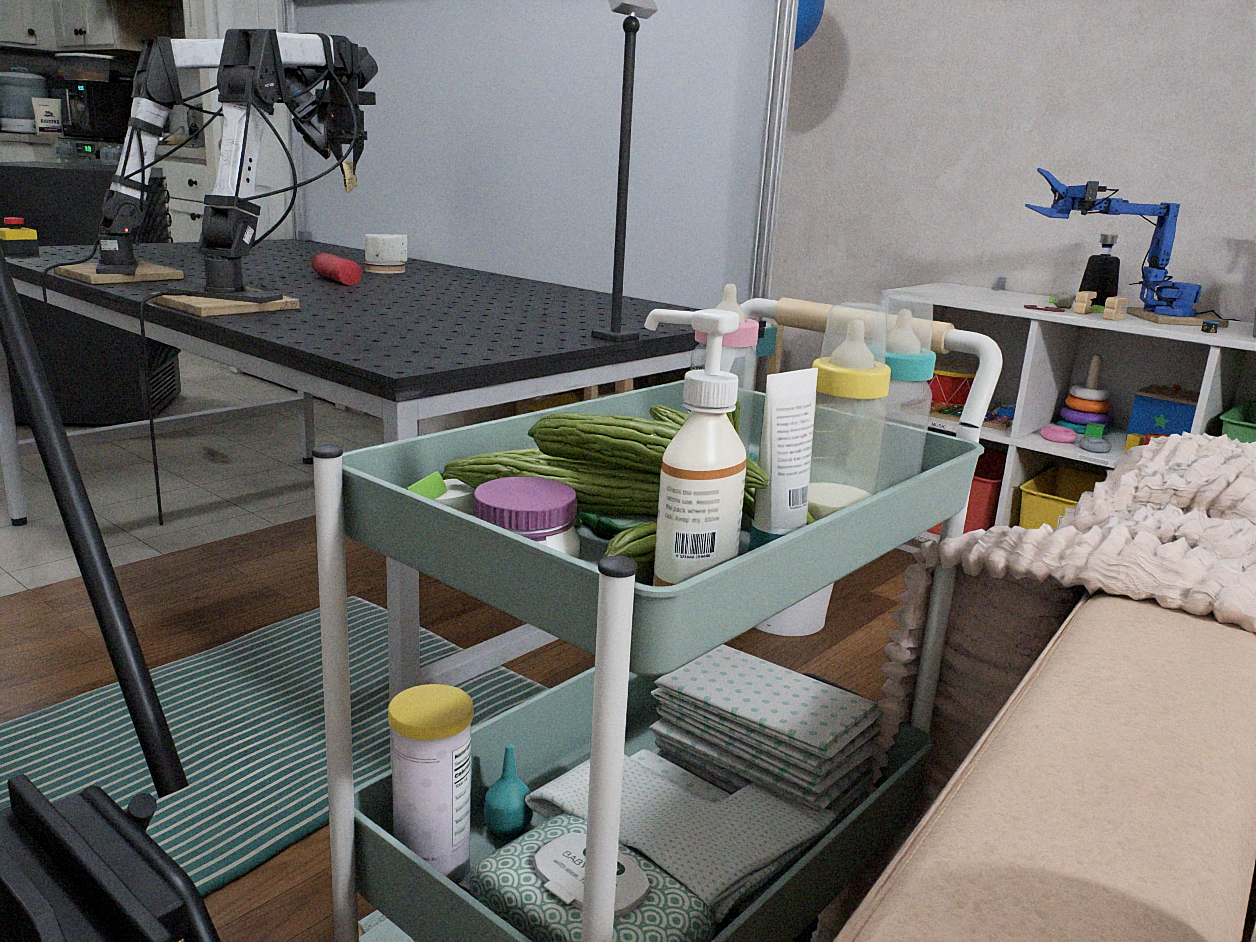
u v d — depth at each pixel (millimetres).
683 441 591
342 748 749
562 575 571
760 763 908
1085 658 691
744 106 1936
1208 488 926
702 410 588
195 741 1707
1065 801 530
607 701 539
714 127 1990
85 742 1686
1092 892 463
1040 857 485
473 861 861
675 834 809
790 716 906
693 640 563
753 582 597
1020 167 2690
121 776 1605
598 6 2120
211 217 1778
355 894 797
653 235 2145
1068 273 2664
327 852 1475
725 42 1936
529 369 1533
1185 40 2387
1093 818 516
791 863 860
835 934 1027
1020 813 518
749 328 899
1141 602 787
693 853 788
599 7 2119
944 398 2750
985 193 2764
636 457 676
